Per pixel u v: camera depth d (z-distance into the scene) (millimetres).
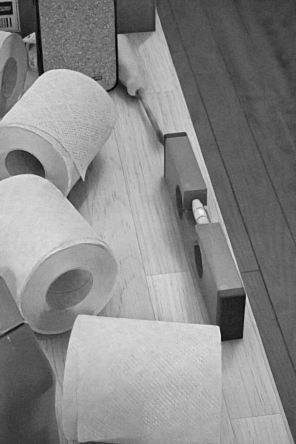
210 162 2300
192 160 986
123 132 1111
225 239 900
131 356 749
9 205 878
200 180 963
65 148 968
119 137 1104
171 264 954
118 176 1053
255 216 2159
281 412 823
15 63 1119
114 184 1043
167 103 1152
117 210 1012
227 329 871
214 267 873
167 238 981
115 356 749
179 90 1171
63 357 869
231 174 2267
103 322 774
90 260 857
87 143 999
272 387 843
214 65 2602
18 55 1122
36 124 964
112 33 1125
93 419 752
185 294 924
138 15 1253
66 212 875
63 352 873
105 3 1099
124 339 758
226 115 2437
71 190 1037
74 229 854
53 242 839
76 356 750
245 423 815
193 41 2690
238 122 2415
